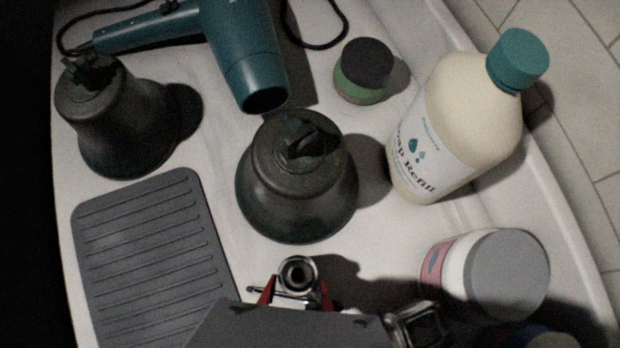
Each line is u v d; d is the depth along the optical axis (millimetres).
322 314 147
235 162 362
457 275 231
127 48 414
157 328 283
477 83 198
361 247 320
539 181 245
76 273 307
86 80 276
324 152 259
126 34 398
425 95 246
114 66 301
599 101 194
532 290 202
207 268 310
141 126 331
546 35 227
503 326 254
